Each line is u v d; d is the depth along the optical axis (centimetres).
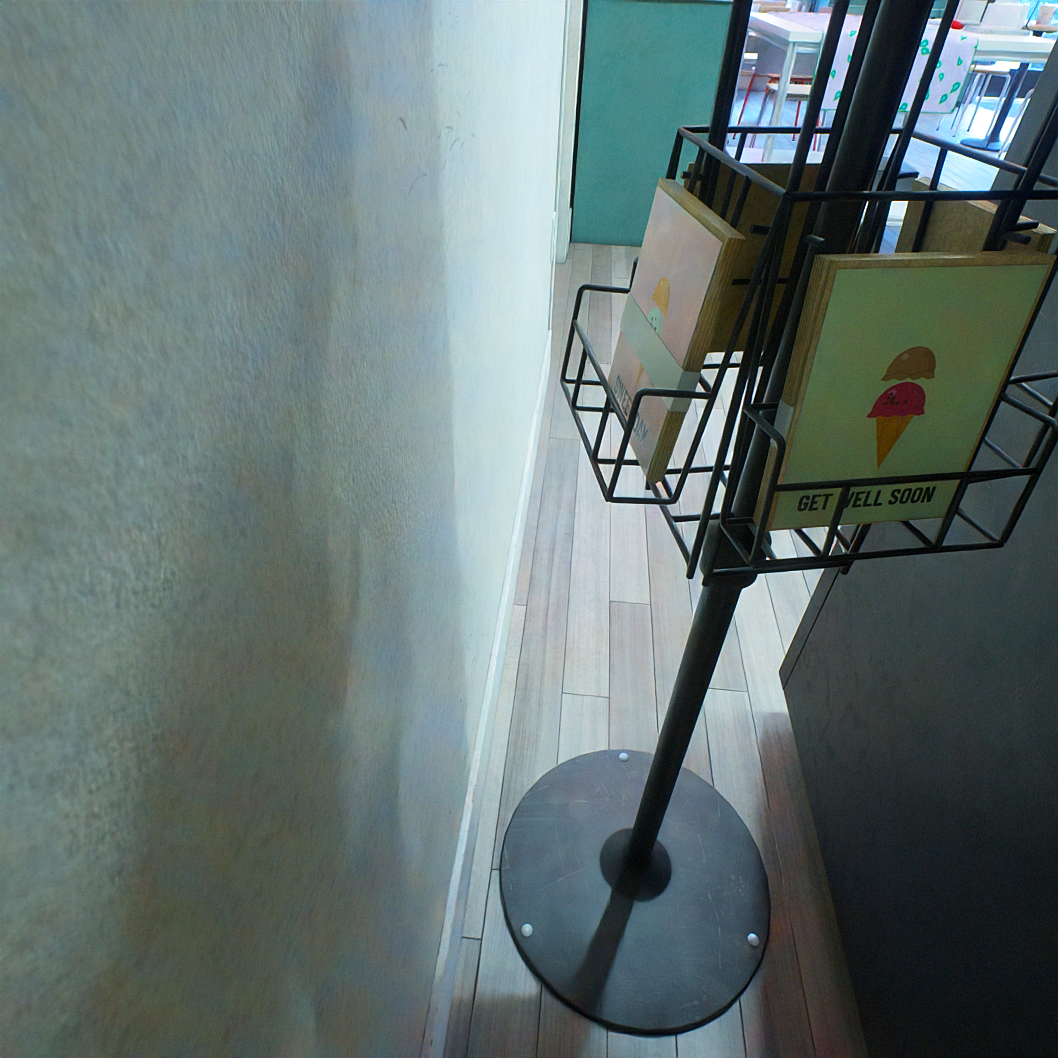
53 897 13.9
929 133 546.0
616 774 104.7
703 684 64.2
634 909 88.9
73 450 13.4
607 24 254.2
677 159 41.9
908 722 70.6
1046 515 53.0
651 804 79.8
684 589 138.8
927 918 64.2
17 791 12.7
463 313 56.0
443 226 45.4
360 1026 41.7
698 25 251.7
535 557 144.9
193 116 16.4
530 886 91.8
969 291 31.7
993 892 55.3
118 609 15.2
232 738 21.3
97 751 14.9
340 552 30.1
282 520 23.6
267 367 21.5
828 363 32.7
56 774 13.7
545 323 185.2
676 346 37.5
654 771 76.1
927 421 35.4
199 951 20.3
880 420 35.0
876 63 32.8
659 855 93.0
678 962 85.1
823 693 93.1
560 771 105.3
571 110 249.1
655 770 75.8
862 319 31.7
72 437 13.3
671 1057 79.3
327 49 23.9
